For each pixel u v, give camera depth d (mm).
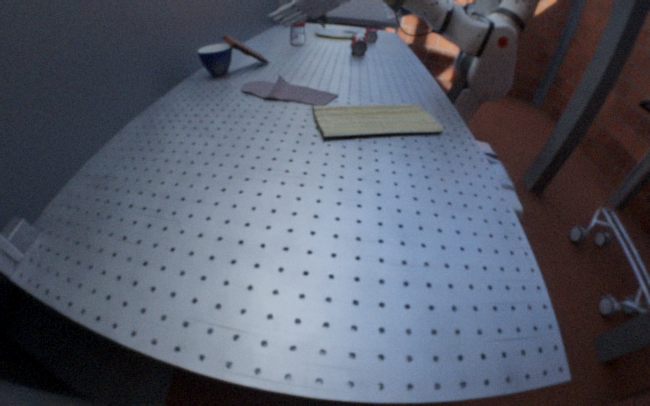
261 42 929
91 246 238
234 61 723
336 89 564
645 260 1075
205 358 178
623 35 619
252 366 179
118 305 197
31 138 229
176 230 267
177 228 269
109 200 291
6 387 153
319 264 251
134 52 404
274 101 503
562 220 1334
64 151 296
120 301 200
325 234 277
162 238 258
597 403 555
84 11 252
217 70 598
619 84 1498
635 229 1305
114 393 619
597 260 1100
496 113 2449
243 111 469
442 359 186
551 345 184
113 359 706
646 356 619
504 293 229
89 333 750
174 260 240
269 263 248
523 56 2558
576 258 1116
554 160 1289
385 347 195
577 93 1026
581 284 993
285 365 182
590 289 966
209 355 181
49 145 264
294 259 253
